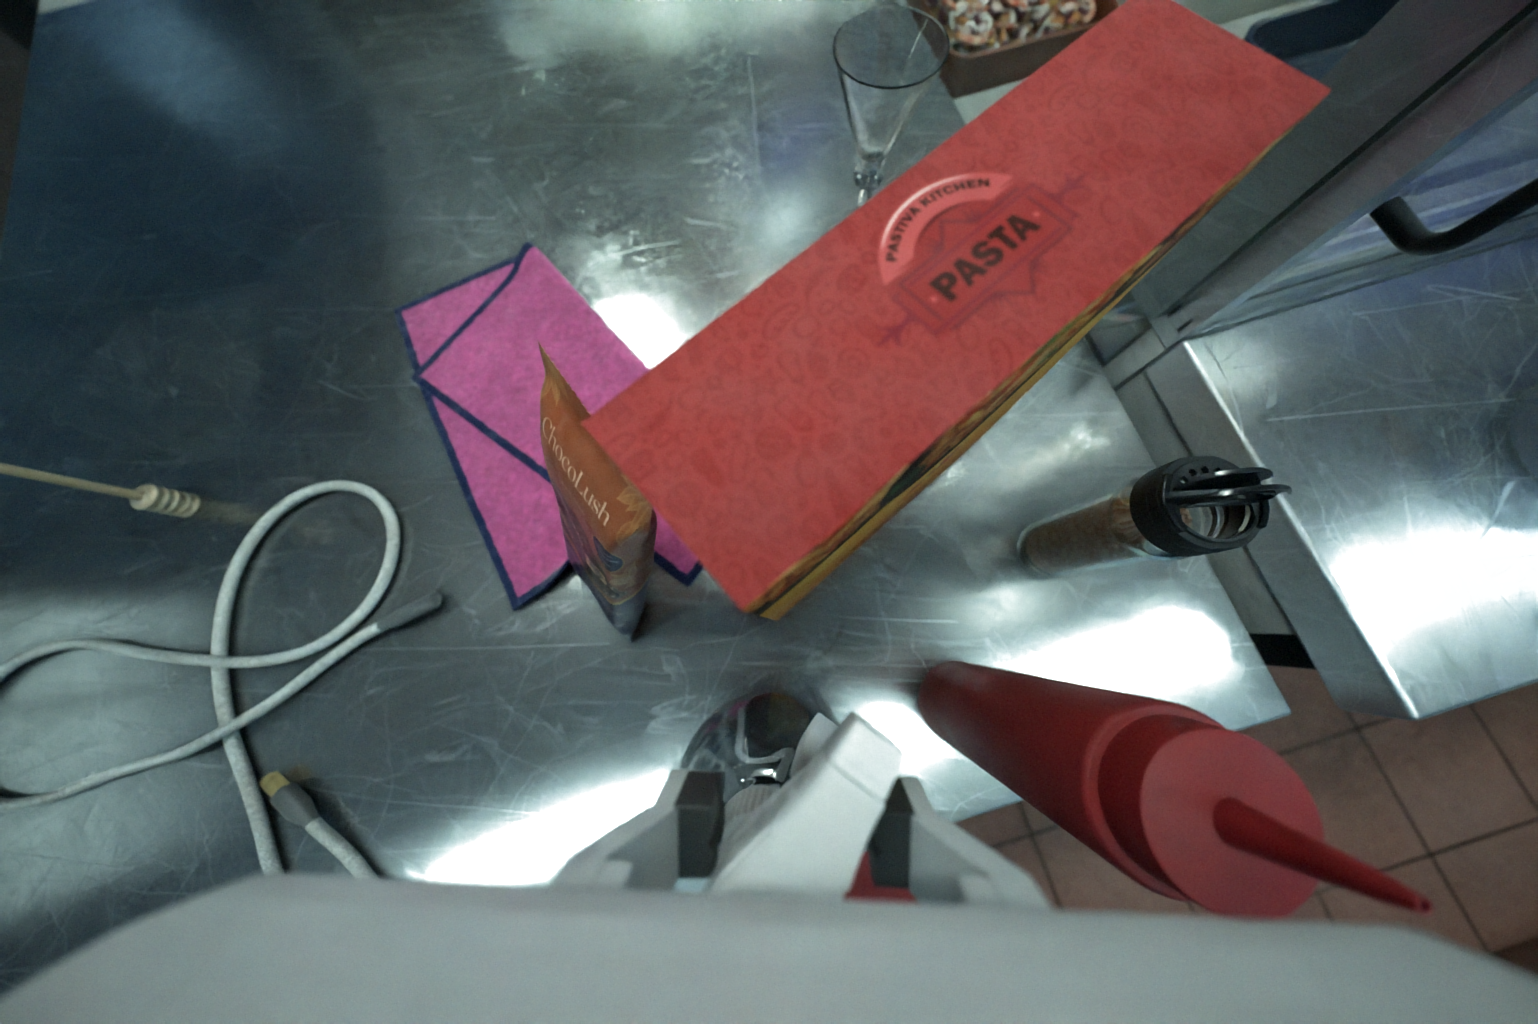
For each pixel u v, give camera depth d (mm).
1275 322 279
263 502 333
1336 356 272
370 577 315
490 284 366
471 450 331
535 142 404
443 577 313
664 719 284
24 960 269
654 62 421
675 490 94
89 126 437
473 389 341
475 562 314
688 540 91
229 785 287
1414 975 52
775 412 97
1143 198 106
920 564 299
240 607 315
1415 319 275
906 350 99
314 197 401
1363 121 184
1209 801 107
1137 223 104
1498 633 232
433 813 277
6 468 255
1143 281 292
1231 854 104
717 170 387
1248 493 161
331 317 369
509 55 432
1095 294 100
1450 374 266
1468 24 155
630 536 151
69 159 427
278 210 400
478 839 273
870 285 103
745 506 92
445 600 309
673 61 420
